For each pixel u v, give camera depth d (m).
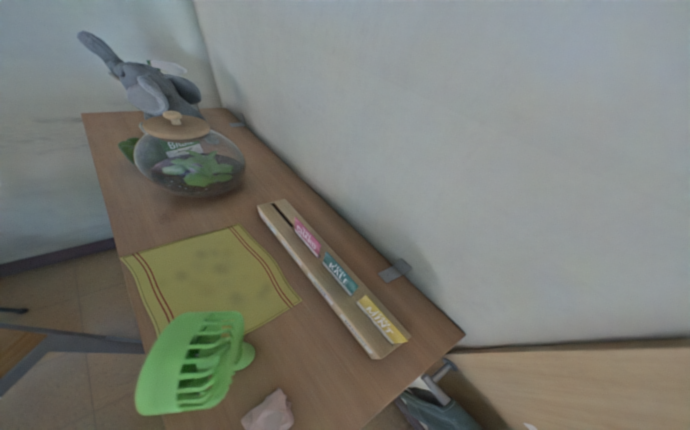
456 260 0.351
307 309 0.396
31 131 0.734
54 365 0.900
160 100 0.560
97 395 0.861
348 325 0.368
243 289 0.402
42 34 0.594
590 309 0.239
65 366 0.903
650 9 0.137
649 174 0.167
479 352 0.387
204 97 0.896
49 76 0.658
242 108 0.776
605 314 0.230
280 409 0.276
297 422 0.292
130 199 0.503
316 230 0.529
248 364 0.321
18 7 0.546
